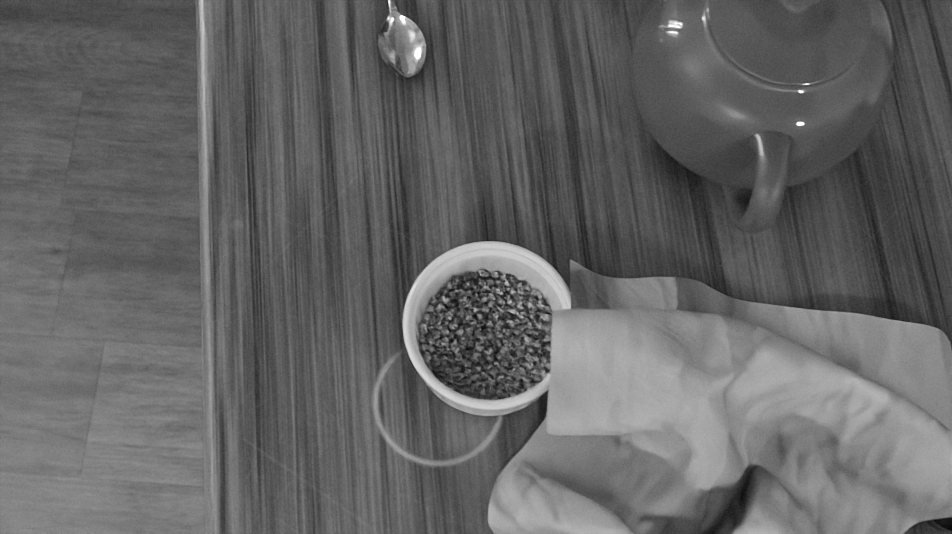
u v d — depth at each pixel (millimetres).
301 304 603
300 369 592
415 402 586
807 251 612
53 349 1525
